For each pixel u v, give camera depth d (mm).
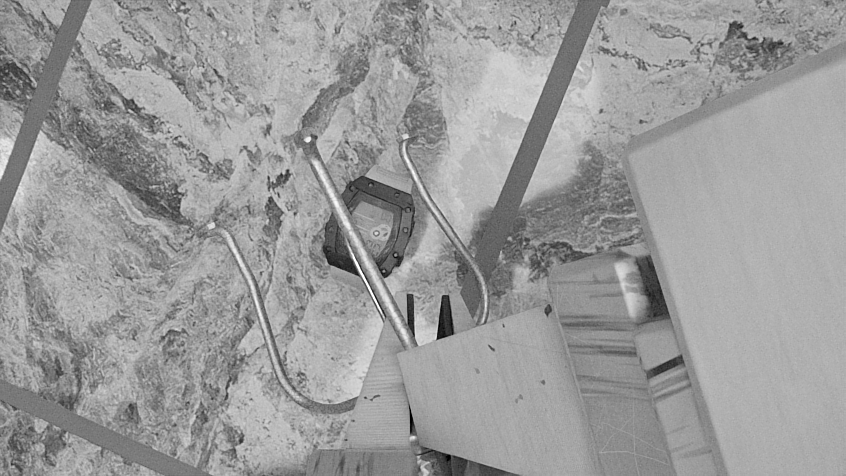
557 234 341
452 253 346
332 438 354
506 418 84
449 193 345
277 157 351
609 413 60
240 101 351
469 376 91
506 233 343
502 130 342
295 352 354
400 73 344
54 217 361
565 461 73
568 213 341
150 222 357
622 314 58
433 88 343
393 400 116
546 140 340
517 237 343
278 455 356
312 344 353
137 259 358
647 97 336
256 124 351
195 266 356
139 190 357
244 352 356
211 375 357
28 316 364
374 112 346
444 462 152
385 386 119
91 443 364
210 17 351
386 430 109
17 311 364
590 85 338
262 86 350
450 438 100
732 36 332
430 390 103
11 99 360
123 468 363
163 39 353
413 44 343
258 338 355
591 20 336
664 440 51
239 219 353
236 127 352
